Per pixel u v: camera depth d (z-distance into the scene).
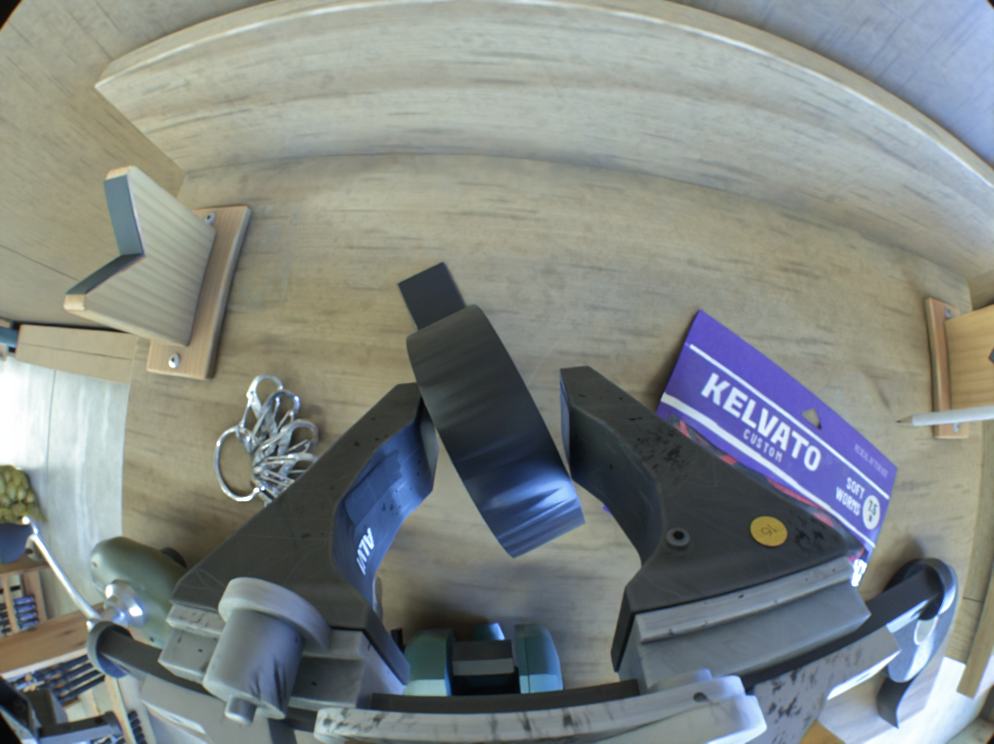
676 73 0.131
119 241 0.135
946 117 0.115
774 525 0.061
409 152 0.205
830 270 0.200
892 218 0.177
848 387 0.189
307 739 0.157
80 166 0.218
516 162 0.207
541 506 0.107
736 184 0.196
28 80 0.102
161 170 0.256
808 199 0.190
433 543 0.177
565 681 0.167
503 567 0.176
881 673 0.148
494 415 0.103
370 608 0.057
